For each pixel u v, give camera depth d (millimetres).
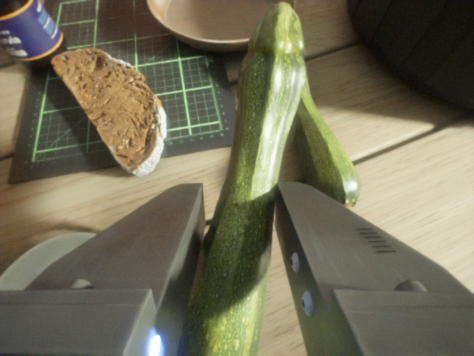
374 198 205
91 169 220
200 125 237
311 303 59
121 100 235
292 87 106
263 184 107
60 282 58
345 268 60
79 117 245
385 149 238
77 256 67
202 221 113
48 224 202
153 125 223
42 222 203
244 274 95
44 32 247
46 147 230
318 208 89
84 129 238
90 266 63
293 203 93
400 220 197
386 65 253
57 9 323
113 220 202
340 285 55
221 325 89
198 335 90
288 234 88
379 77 264
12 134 242
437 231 192
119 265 63
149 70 271
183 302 74
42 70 275
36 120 244
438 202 203
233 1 315
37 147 231
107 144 214
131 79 244
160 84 262
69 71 251
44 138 235
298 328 167
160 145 216
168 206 94
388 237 72
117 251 69
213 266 97
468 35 184
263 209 104
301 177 216
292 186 109
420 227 194
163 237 74
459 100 224
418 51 217
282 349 162
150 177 218
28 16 231
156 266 62
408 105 246
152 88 259
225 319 90
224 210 105
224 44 251
